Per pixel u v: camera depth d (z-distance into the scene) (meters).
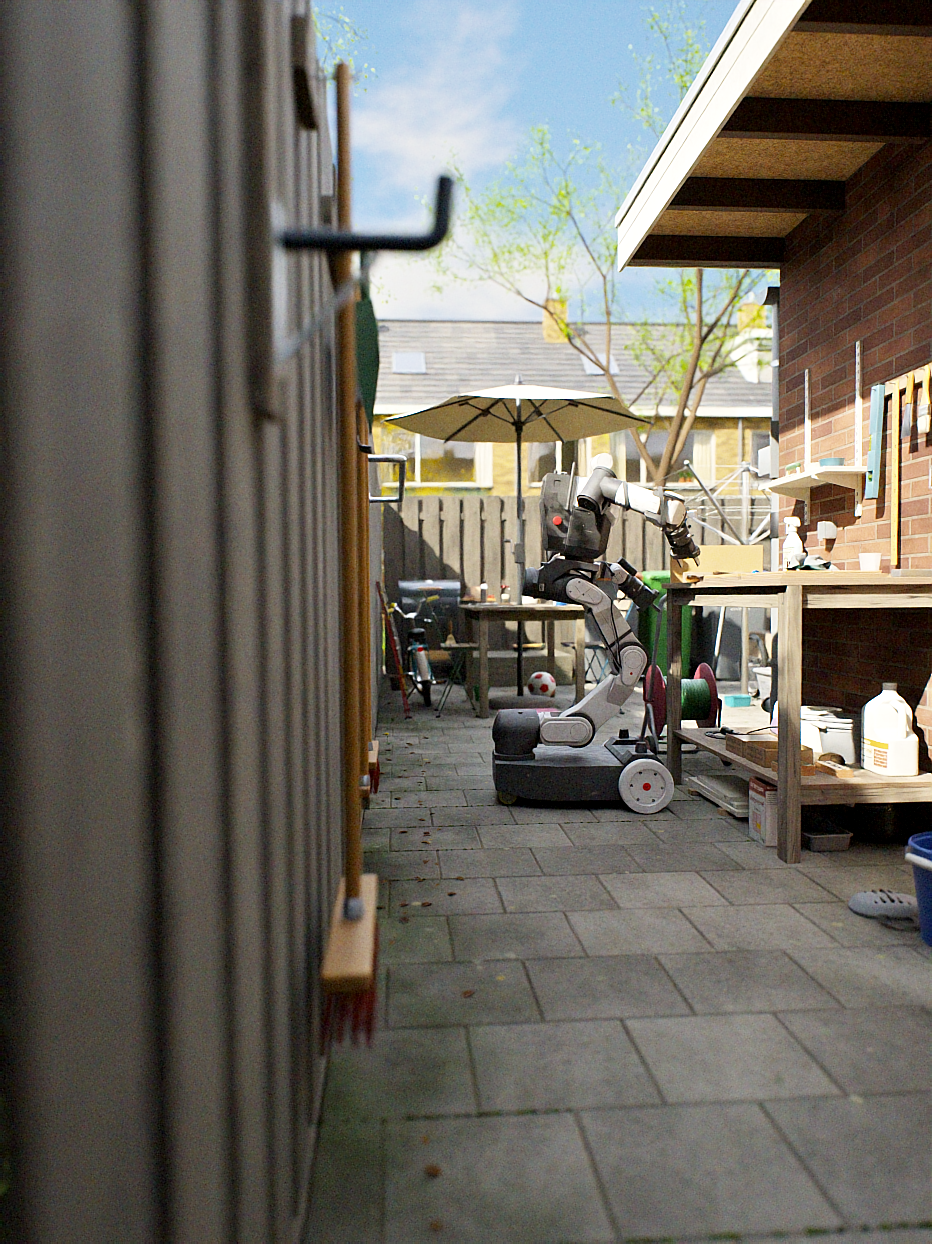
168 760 0.515
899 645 3.135
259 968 0.835
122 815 0.425
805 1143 1.354
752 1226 1.178
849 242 3.447
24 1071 0.319
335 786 1.885
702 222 3.854
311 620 1.388
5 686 0.314
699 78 2.938
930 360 2.936
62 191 0.356
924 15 2.352
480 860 2.812
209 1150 0.609
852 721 3.086
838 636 3.566
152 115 0.502
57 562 0.346
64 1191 0.347
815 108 2.896
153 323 0.506
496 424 7.152
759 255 4.014
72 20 0.369
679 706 3.888
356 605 1.290
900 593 2.771
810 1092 1.492
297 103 1.277
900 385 3.078
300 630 1.226
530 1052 1.630
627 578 3.916
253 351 0.799
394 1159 1.322
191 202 0.585
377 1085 1.524
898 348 3.121
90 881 0.379
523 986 1.906
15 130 0.312
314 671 1.429
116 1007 0.413
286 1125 1.020
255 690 0.829
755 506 9.250
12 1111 0.320
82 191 0.379
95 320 0.394
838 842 2.874
